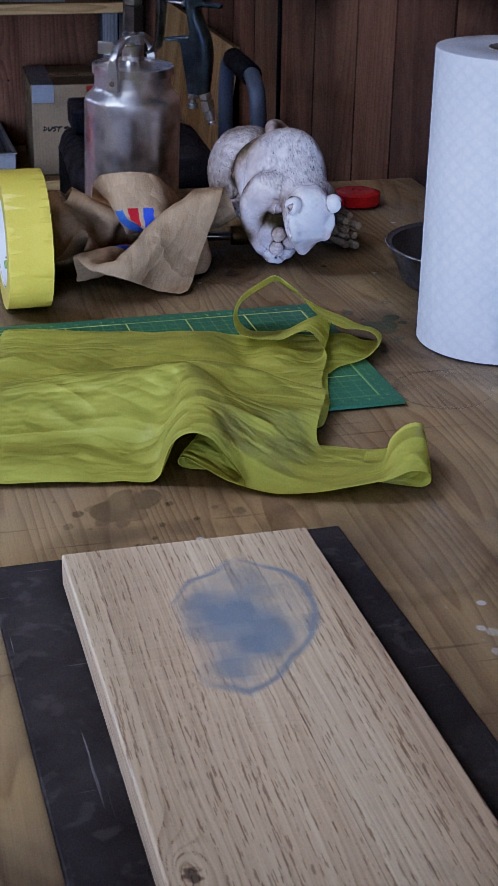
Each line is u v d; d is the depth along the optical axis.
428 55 1.591
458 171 1.080
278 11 1.951
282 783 0.613
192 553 0.795
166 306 1.241
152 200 1.298
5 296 1.214
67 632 0.755
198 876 0.560
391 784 0.614
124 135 1.428
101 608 0.741
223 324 1.189
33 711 0.690
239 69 1.890
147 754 0.630
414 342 1.170
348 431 1.006
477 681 0.727
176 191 1.488
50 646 0.743
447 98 1.072
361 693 0.675
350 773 0.620
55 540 0.855
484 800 0.635
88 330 1.171
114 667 0.692
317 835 0.583
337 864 0.568
